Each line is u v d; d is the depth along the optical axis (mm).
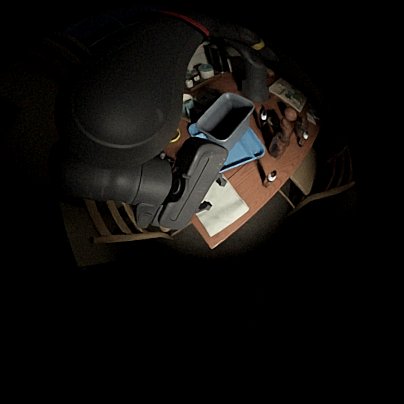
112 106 67
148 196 209
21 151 539
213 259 1112
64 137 84
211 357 856
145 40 53
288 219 886
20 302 2209
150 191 204
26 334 2465
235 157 484
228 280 1022
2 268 709
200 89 606
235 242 1063
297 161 367
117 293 1418
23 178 665
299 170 567
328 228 632
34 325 1247
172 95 81
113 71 57
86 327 1525
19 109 351
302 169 556
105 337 1373
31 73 249
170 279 1226
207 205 311
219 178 266
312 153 512
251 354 682
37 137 556
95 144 81
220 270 1069
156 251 1332
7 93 227
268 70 381
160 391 846
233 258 1045
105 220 1393
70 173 158
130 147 88
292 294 716
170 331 1106
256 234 999
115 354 1263
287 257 832
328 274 510
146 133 85
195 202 280
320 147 616
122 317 1338
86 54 309
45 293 857
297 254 788
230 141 426
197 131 567
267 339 675
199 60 605
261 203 423
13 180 615
